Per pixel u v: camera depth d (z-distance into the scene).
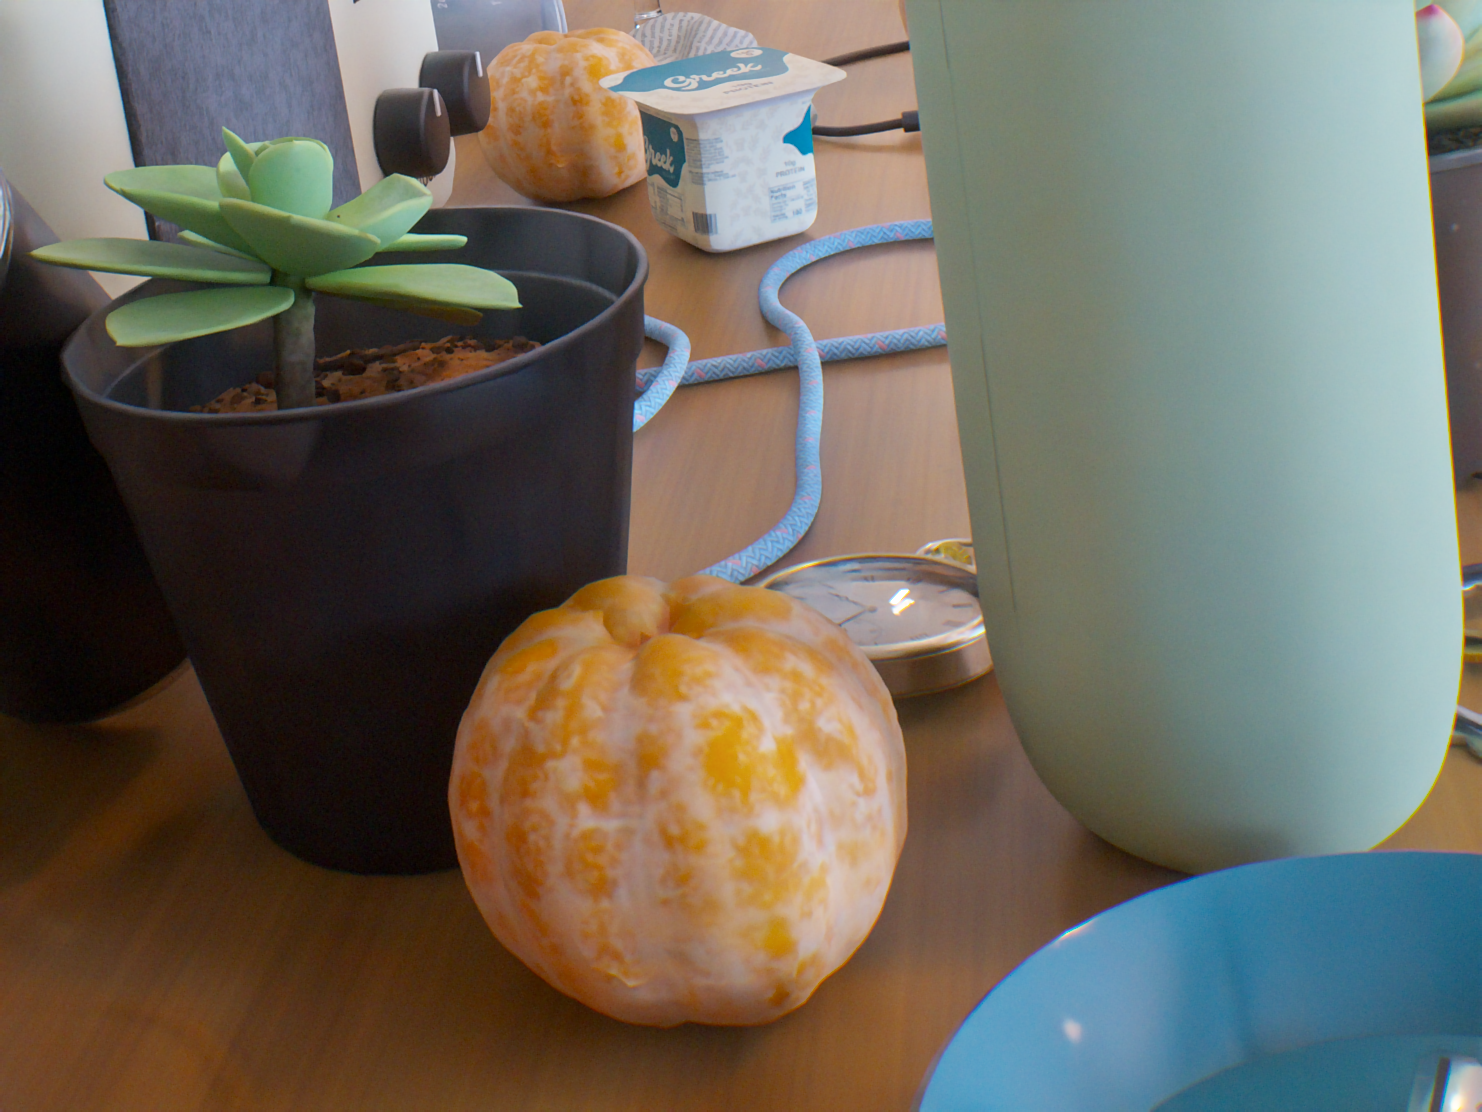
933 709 0.389
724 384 0.558
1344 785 0.307
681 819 0.291
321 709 0.353
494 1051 0.317
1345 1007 0.286
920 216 0.669
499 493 0.343
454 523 0.341
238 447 0.334
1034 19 0.294
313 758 0.358
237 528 0.343
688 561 0.463
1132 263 0.294
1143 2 0.286
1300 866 0.293
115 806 0.402
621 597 0.329
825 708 0.304
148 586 0.413
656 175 0.675
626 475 0.373
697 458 0.515
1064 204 0.298
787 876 0.292
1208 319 0.293
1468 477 0.435
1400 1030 0.284
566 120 0.716
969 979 0.316
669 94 0.657
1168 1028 0.283
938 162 0.319
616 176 0.724
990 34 0.300
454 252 0.427
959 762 0.371
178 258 0.379
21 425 0.376
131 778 0.411
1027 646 0.324
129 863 0.382
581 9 1.079
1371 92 0.292
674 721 0.297
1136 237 0.293
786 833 0.293
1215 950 0.289
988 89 0.302
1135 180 0.291
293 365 0.377
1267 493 0.297
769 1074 0.303
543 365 0.341
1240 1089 0.279
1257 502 0.297
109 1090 0.322
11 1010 0.345
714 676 0.303
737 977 0.294
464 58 0.681
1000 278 0.309
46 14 0.470
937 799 0.361
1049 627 0.318
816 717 0.303
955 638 0.386
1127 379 0.299
